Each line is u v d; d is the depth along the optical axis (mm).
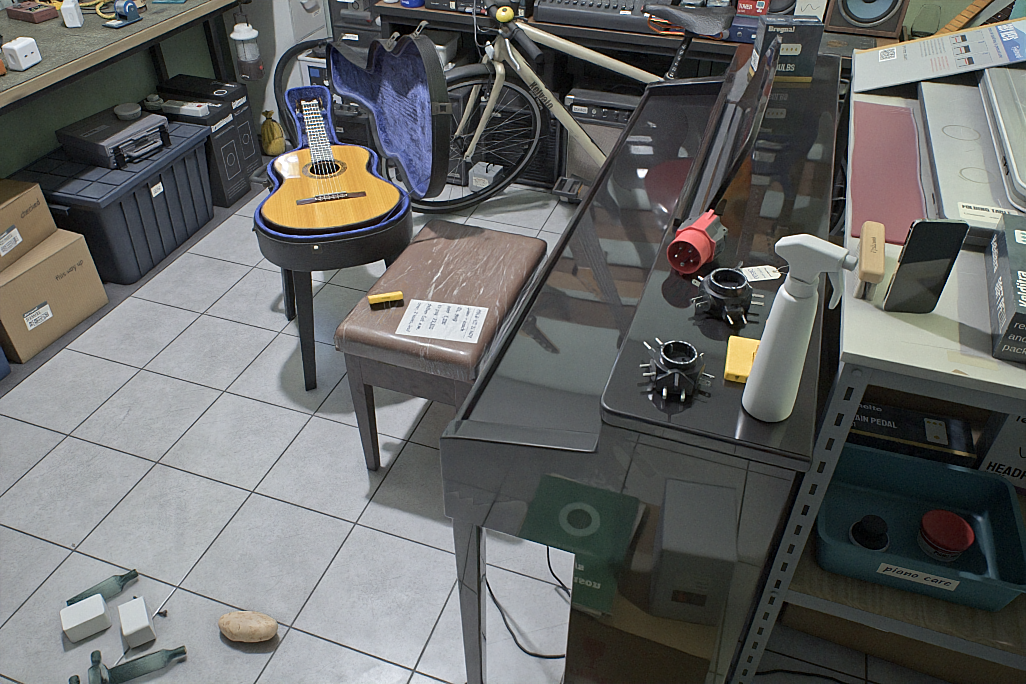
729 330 1086
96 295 2645
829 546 1319
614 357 1236
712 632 1161
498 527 1186
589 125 3029
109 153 2642
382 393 2356
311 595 1817
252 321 2632
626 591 1173
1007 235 1115
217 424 2252
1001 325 1018
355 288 2784
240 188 3268
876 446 1534
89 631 1725
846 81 2328
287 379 2404
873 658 1701
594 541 1128
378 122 2384
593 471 1040
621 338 1274
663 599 1154
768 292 1157
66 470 2114
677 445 960
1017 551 1308
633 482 1026
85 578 1851
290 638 1733
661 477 1003
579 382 1198
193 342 2543
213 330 2593
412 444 2193
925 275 1055
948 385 1022
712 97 2076
